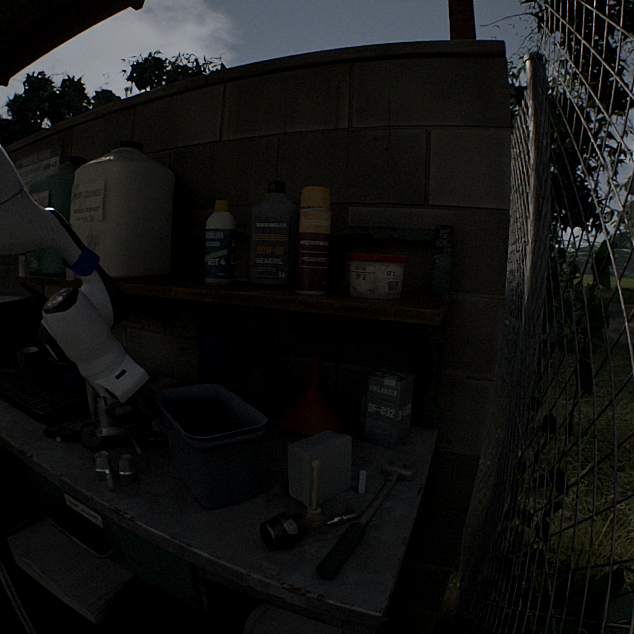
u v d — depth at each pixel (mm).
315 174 986
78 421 780
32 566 888
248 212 1070
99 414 675
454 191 866
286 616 713
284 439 807
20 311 1261
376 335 980
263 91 1012
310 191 729
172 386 1016
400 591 972
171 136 1144
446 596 1263
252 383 1132
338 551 440
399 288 745
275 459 720
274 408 975
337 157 959
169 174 993
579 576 1179
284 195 836
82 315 538
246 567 430
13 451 632
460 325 901
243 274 1099
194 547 455
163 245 1010
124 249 895
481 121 819
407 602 1039
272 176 1033
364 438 811
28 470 638
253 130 1037
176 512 526
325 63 931
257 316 1099
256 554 456
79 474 579
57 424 747
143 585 915
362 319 989
